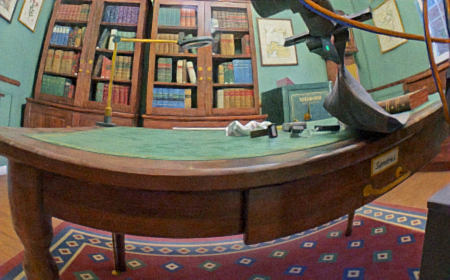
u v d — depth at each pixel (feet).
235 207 0.730
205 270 1.759
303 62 8.504
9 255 0.963
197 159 0.845
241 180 0.642
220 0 8.218
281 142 1.207
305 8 1.043
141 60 7.483
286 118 5.688
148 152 0.971
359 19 0.971
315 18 1.037
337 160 0.667
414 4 5.973
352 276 0.773
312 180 0.730
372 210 2.244
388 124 0.841
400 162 0.713
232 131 1.992
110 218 0.664
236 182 0.638
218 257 2.139
